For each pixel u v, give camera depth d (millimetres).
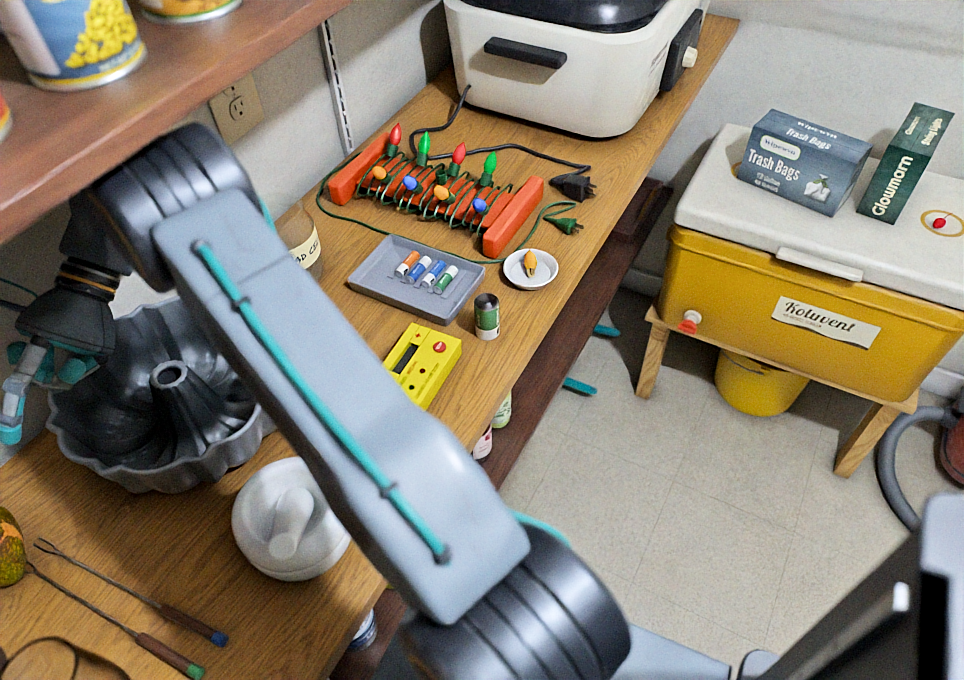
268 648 681
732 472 1793
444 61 1432
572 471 1810
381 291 994
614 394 1967
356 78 1192
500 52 1126
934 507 331
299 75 1064
